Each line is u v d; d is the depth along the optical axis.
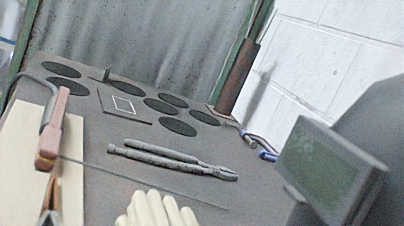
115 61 1.218
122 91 0.999
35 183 0.450
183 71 1.287
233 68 1.155
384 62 0.807
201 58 1.296
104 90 0.923
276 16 1.277
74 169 0.514
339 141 0.381
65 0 1.114
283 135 1.050
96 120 0.740
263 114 1.172
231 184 0.709
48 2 1.100
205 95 1.349
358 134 0.399
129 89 1.035
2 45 1.601
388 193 0.368
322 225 0.413
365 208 0.354
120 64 1.221
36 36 1.121
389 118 0.386
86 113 0.753
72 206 0.437
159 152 0.697
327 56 0.978
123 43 1.204
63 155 0.537
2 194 0.408
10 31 1.557
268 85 1.194
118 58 1.216
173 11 1.211
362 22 0.899
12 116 0.588
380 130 0.386
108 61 1.207
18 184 0.435
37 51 1.034
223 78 1.325
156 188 0.580
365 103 0.420
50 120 0.541
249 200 0.675
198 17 1.243
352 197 0.348
